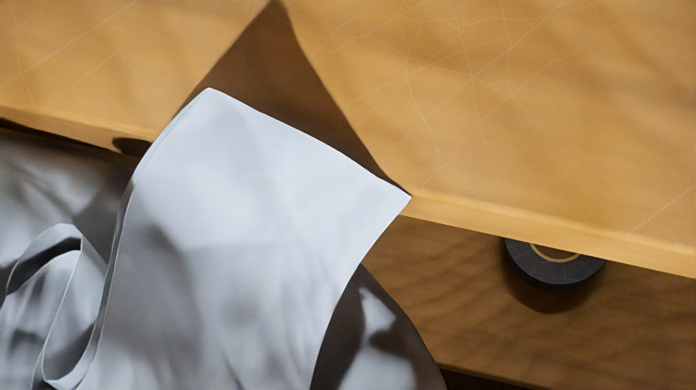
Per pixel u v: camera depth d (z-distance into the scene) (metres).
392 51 0.350
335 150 0.334
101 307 0.310
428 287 0.995
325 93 0.346
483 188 0.339
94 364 0.301
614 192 0.339
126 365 0.307
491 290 0.994
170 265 0.332
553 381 0.975
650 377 0.976
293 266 0.347
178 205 0.337
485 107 0.345
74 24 0.351
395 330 0.375
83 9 0.353
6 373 0.310
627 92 0.347
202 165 0.335
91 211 0.343
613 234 0.336
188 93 0.346
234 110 0.325
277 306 0.345
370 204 0.341
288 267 0.346
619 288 0.996
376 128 0.343
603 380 0.975
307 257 0.347
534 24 0.352
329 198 0.341
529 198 0.338
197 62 0.348
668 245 0.335
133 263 0.323
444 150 0.342
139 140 0.347
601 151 0.342
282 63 0.348
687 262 0.341
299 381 0.342
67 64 0.348
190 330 0.328
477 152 0.342
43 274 0.314
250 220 0.342
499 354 0.980
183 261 0.335
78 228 0.339
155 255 0.330
